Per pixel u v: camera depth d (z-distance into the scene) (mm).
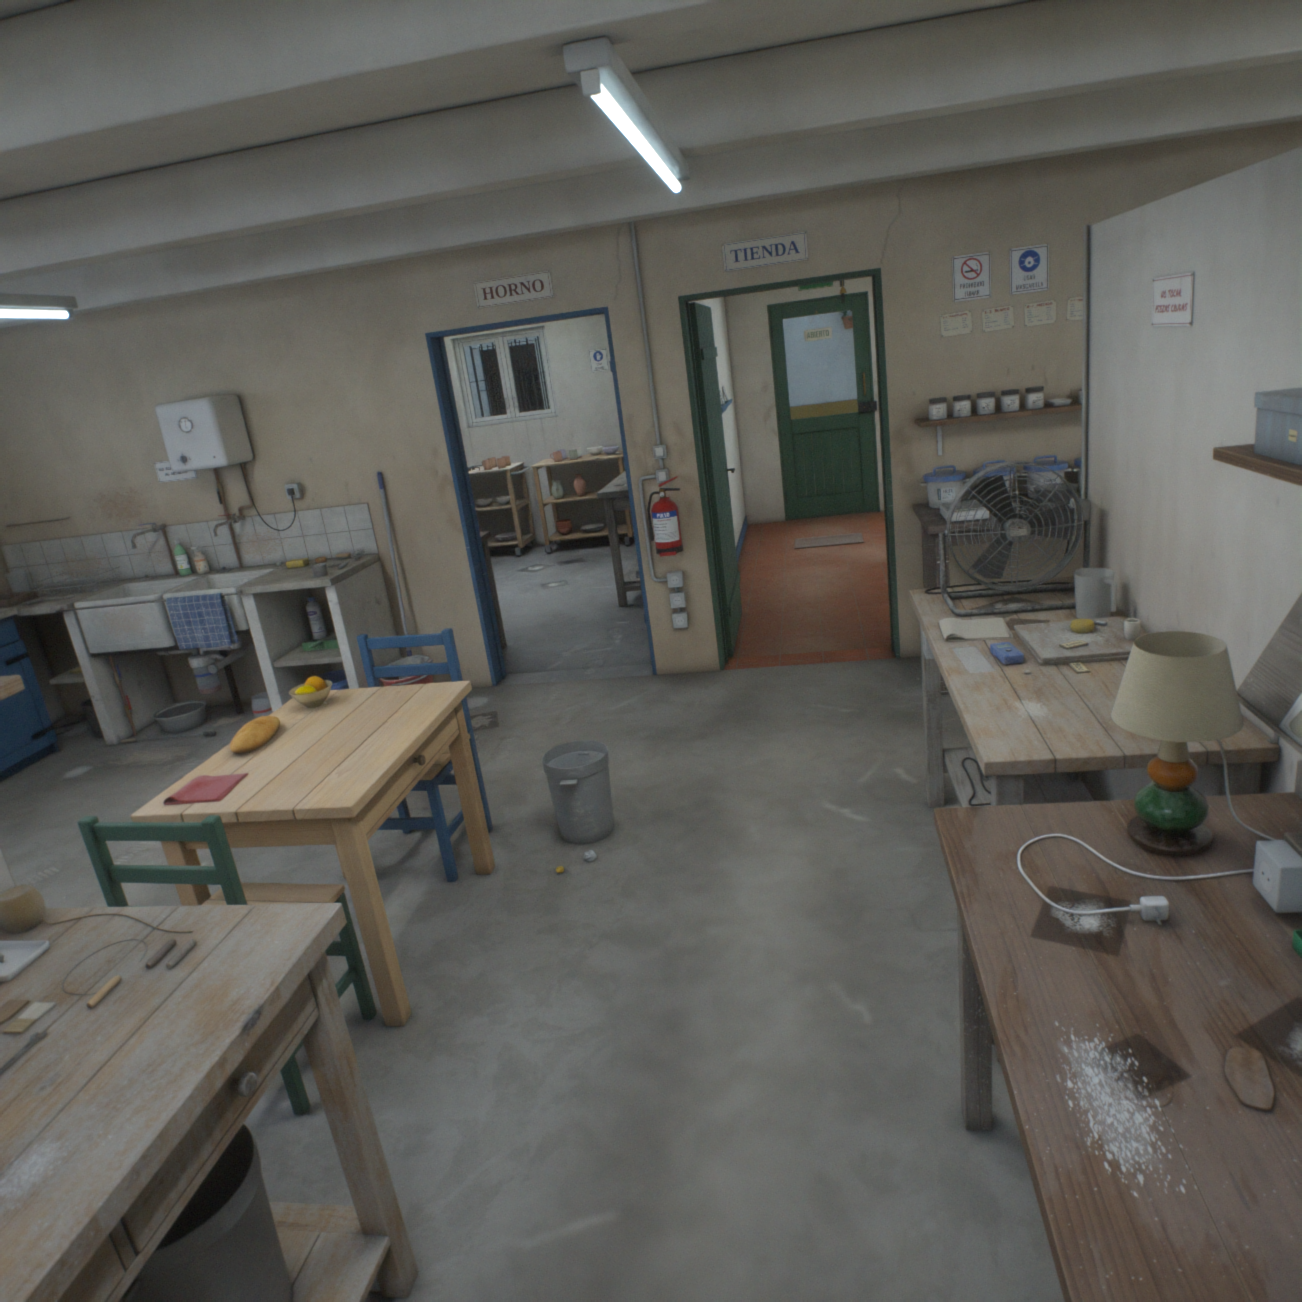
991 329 4522
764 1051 2419
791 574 7241
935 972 2626
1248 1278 931
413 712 3064
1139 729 1591
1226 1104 1137
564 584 7916
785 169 3472
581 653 5967
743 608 6490
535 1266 1911
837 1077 2301
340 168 2665
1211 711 1533
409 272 4851
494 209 3672
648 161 2228
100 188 2785
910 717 4343
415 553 5362
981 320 4519
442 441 5122
